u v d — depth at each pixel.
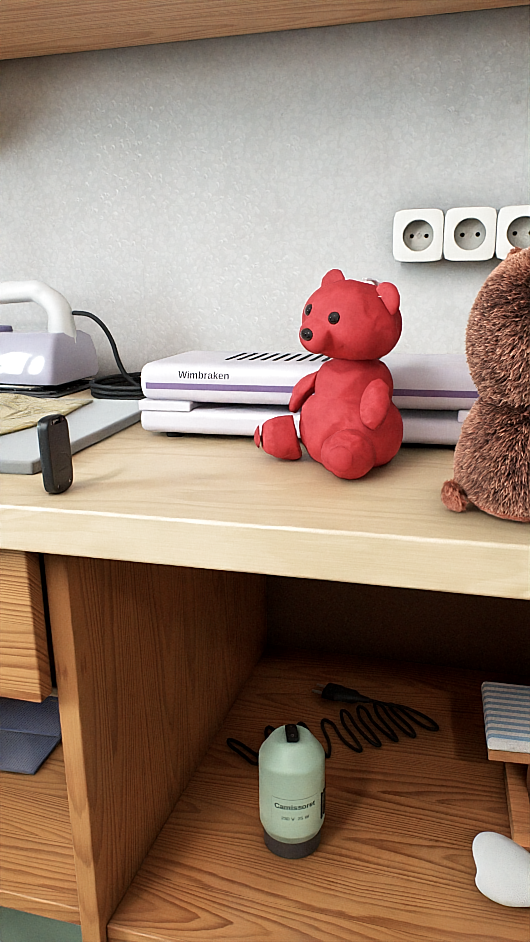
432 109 0.947
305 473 0.600
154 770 0.773
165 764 0.802
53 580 0.584
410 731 0.963
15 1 0.849
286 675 1.101
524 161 0.934
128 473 0.608
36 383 1.005
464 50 0.920
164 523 0.498
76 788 0.635
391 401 0.618
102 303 1.140
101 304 1.141
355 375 0.591
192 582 0.849
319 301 0.580
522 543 0.440
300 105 0.989
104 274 1.127
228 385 0.698
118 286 1.126
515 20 0.898
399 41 0.937
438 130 0.952
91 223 1.111
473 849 0.713
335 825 0.802
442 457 0.644
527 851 0.699
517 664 1.088
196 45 1.005
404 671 1.107
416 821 0.806
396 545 0.457
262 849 0.770
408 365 0.664
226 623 0.980
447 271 0.993
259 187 1.031
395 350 1.038
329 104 0.979
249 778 0.878
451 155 0.955
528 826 0.771
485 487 0.471
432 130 0.953
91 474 0.607
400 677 1.091
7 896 0.723
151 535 0.503
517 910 0.692
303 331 0.576
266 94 0.997
